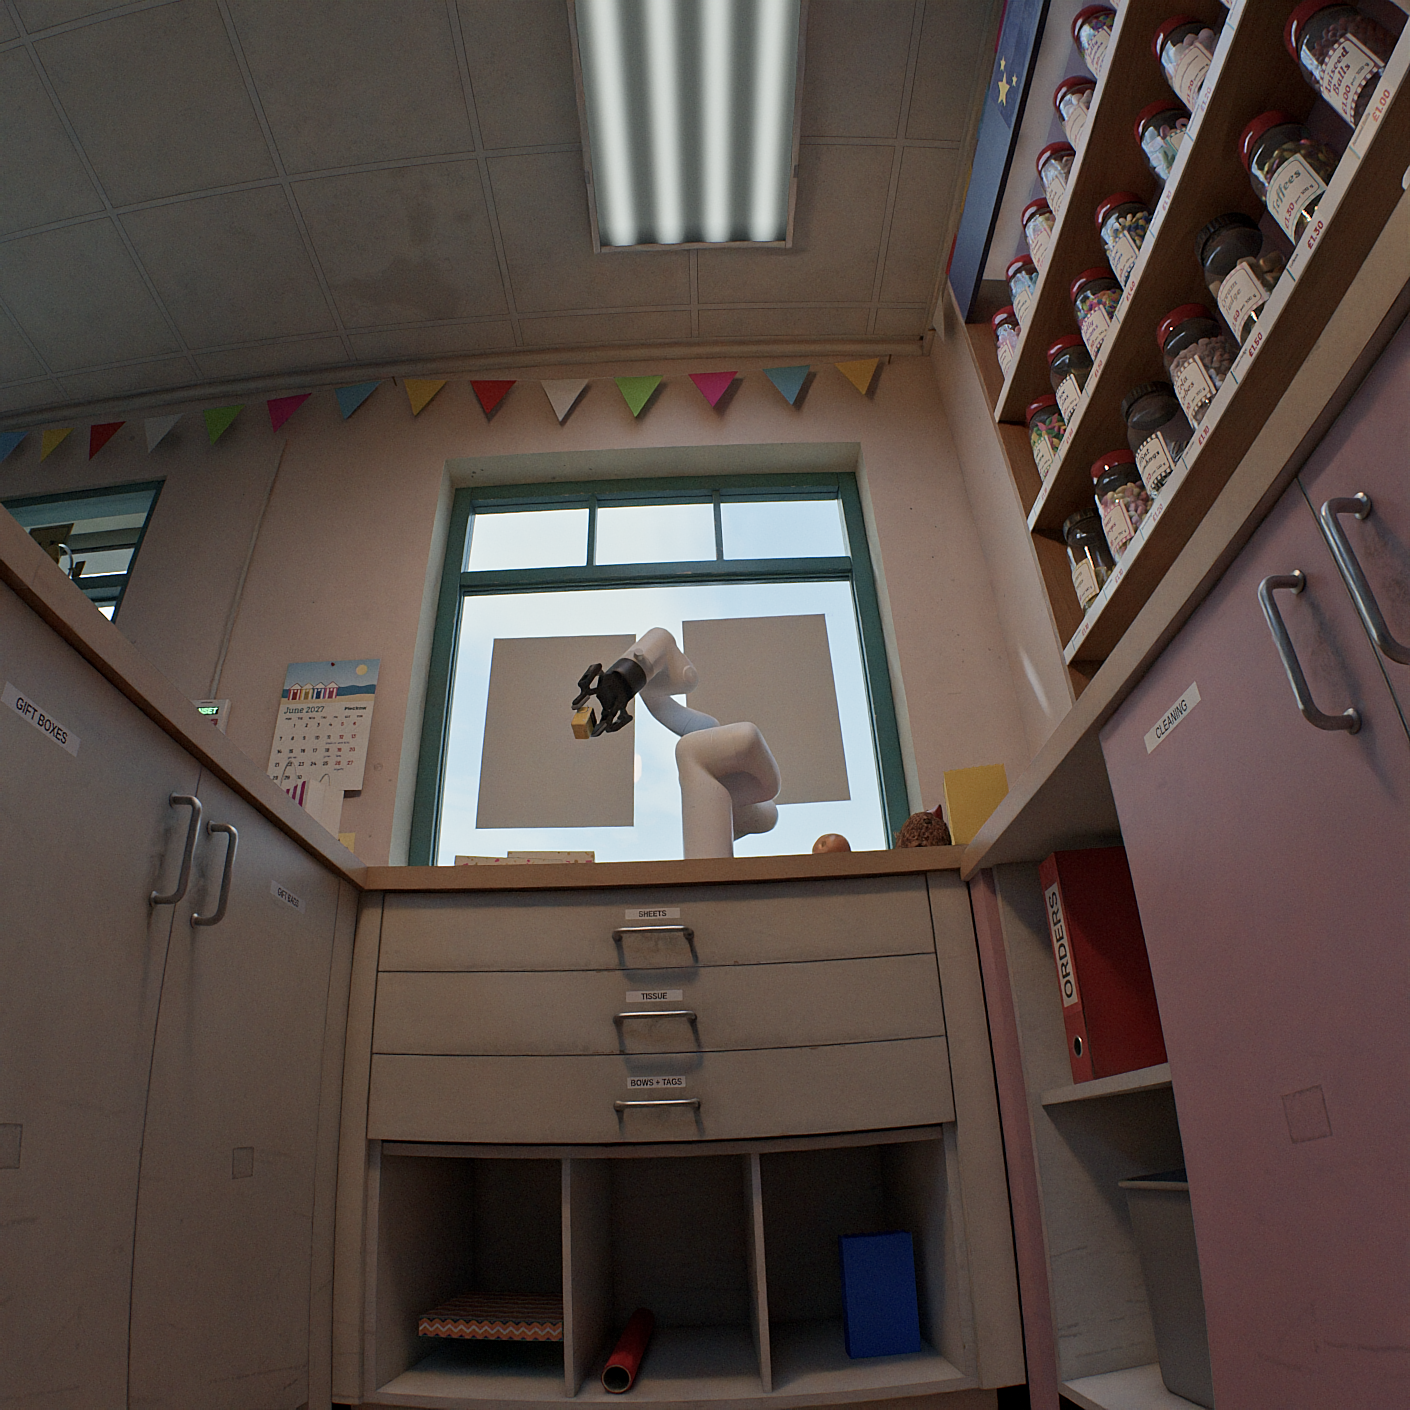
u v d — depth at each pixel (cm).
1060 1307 101.4
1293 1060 55.8
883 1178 167.9
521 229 251.6
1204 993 68.9
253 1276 89.1
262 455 272.8
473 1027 128.6
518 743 241.3
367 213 240.9
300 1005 113.0
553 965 133.4
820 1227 164.9
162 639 238.6
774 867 139.3
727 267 268.6
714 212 243.0
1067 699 196.0
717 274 270.9
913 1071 125.6
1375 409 46.2
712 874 138.8
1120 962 110.9
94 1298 61.2
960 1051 126.8
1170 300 121.0
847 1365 119.1
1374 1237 44.7
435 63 202.4
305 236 245.0
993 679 231.9
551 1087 124.5
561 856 170.4
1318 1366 47.5
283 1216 99.2
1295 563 56.0
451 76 206.2
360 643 237.5
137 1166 71.9
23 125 194.2
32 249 230.6
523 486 281.5
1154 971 78.0
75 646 71.0
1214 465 110.2
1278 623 53.7
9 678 62.0
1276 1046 58.1
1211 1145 65.9
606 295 276.0
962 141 229.4
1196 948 70.5
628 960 133.8
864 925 136.4
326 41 192.5
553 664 253.2
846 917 137.0
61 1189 60.5
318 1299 104.3
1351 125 72.8
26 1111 58.3
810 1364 121.5
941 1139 123.9
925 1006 130.2
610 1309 151.3
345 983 129.4
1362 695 49.7
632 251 261.6
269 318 270.5
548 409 279.7
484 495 279.8
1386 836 47.4
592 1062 126.4
